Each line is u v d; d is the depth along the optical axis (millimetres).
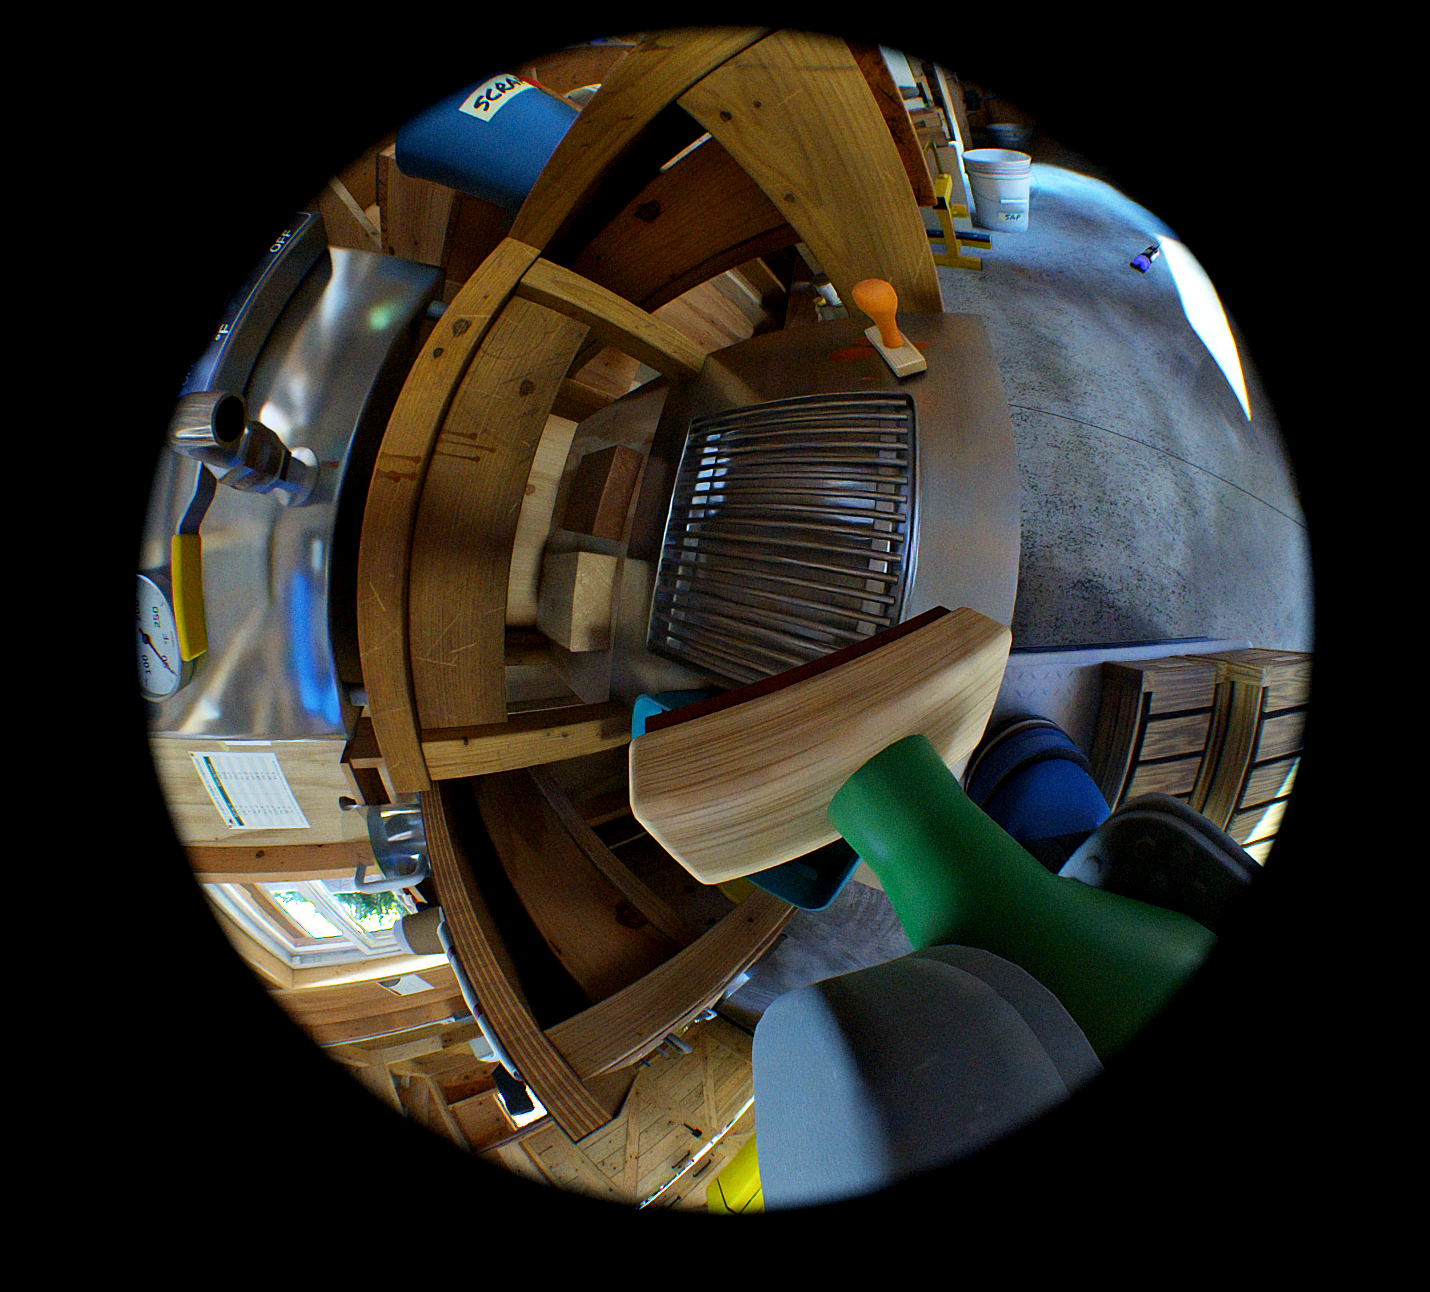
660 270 152
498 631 197
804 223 70
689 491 229
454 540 153
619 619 323
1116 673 167
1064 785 137
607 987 102
